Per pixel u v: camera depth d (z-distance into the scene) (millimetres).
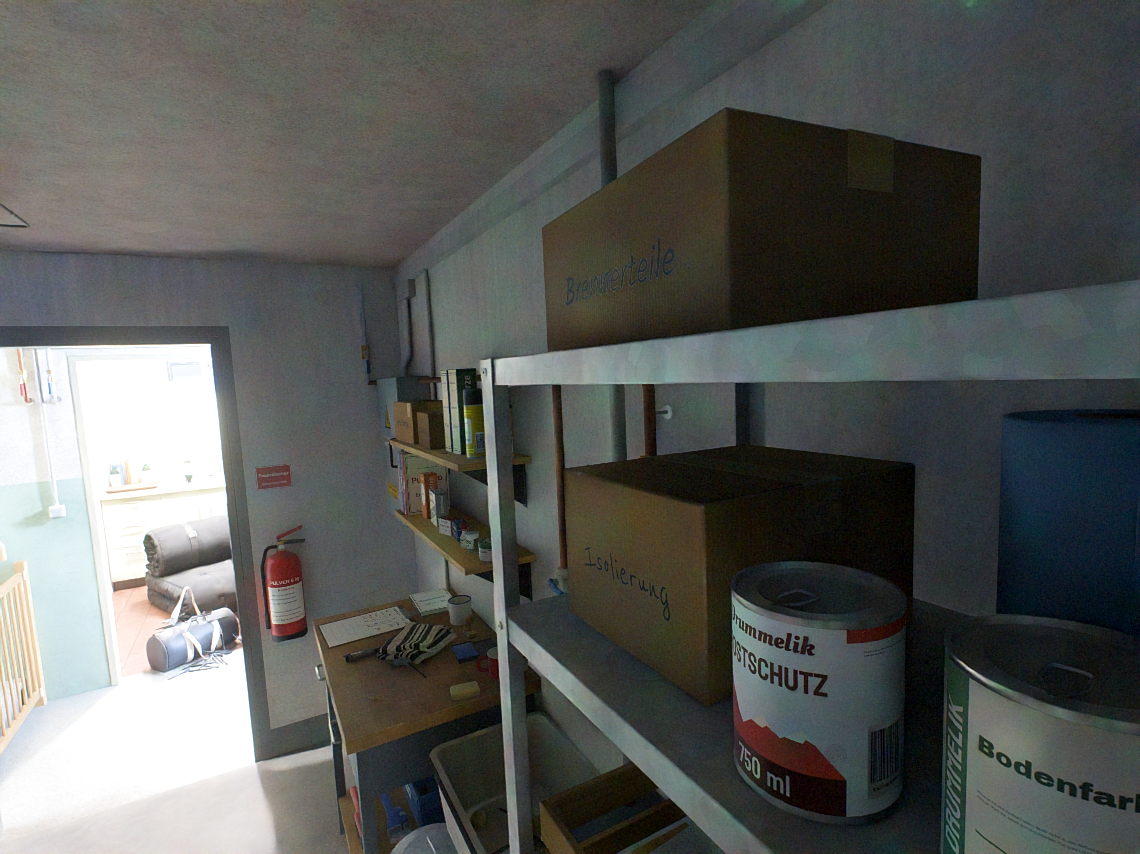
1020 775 243
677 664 470
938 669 484
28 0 830
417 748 1573
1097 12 514
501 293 1745
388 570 2998
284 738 2809
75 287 2316
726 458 636
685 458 645
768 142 369
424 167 1551
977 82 600
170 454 5788
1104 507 360
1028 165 568
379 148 1412
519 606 655
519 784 679
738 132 358
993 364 197
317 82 1091
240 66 1025
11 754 2901
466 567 1596
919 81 649
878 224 417
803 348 263
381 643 1998
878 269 420
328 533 2843
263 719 2756
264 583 2620
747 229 367
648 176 433
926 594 694
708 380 320
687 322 405
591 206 517
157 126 1242
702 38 892
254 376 2642
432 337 2410
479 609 2202
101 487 5185
